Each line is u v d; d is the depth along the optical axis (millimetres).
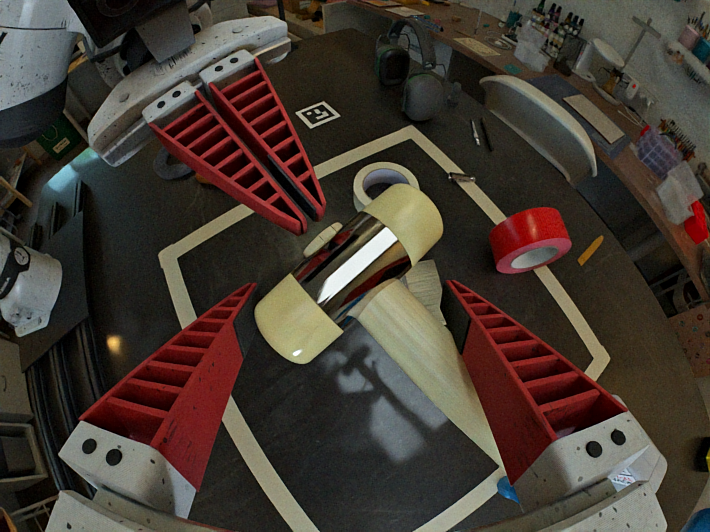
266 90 116
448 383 102
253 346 384
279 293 107
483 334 85
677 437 264
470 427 99
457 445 325
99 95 1900
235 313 98
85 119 1957
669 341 357
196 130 105
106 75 109
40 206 521
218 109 123
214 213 479
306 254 122
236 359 95
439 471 310
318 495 298
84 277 388
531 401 55
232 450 320
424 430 336
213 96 113
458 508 283
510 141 566
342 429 338
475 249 448
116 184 527
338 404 353
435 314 374
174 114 106
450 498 291
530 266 404
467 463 312
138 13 65
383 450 326
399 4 1100
